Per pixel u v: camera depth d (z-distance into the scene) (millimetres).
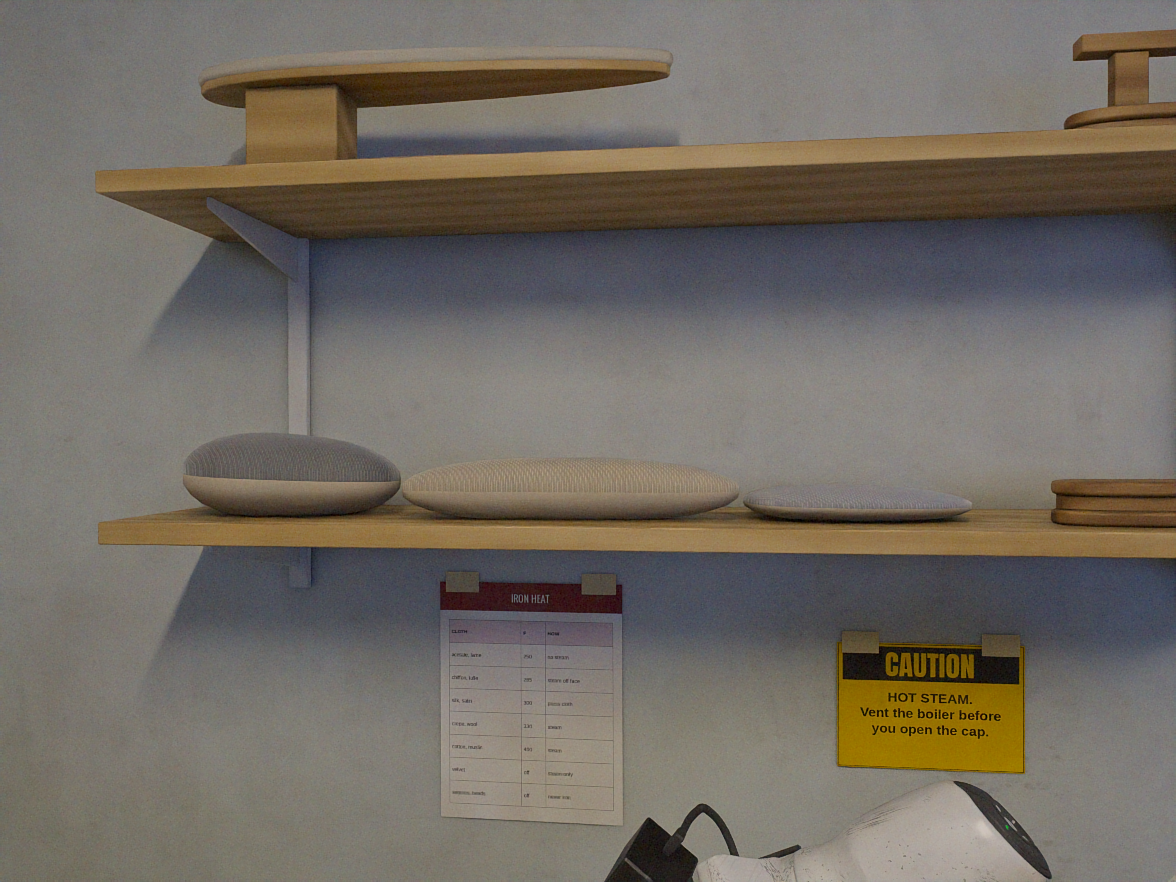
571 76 943
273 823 1137
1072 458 1015
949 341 1031
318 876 1130
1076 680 1017
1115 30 1006
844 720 1046
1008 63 1020
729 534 826
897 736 1039
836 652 1049
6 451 1179
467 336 1101
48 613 1173
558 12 1084
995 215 1008
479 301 1099
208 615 1146
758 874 595
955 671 1031
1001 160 803
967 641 1031
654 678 1076
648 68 930
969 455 1029
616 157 836
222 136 1138
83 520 1166
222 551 940
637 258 1074
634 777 1080
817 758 1053
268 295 1132
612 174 843
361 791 1122
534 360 1091
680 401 1069
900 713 1039
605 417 1081
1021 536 794
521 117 1090
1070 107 1013
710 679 1067
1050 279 1017
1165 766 1006
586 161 840
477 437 1100
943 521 882
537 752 1092
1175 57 999
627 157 835
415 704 1113
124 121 1155
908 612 1039
